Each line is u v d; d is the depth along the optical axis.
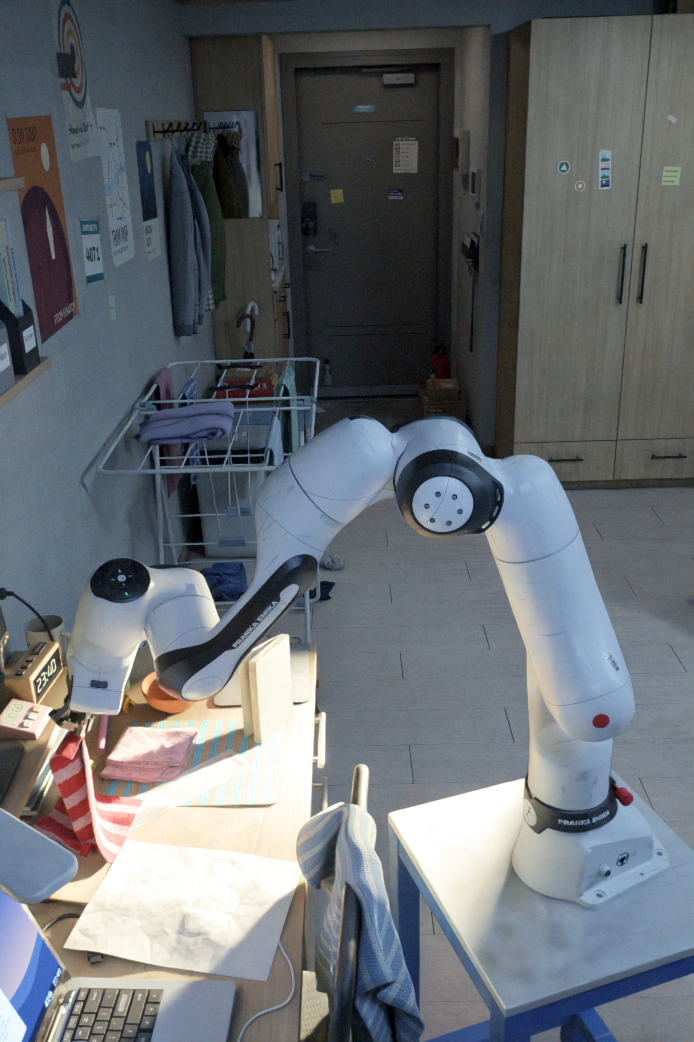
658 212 4.274
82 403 2.657
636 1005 2.036
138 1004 1.183
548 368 4.547
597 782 1.288
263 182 4.994
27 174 2.241
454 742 2.911
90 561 2.694
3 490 2.033
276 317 5.266
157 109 3.872
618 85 4.075
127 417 3.195
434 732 2.961
